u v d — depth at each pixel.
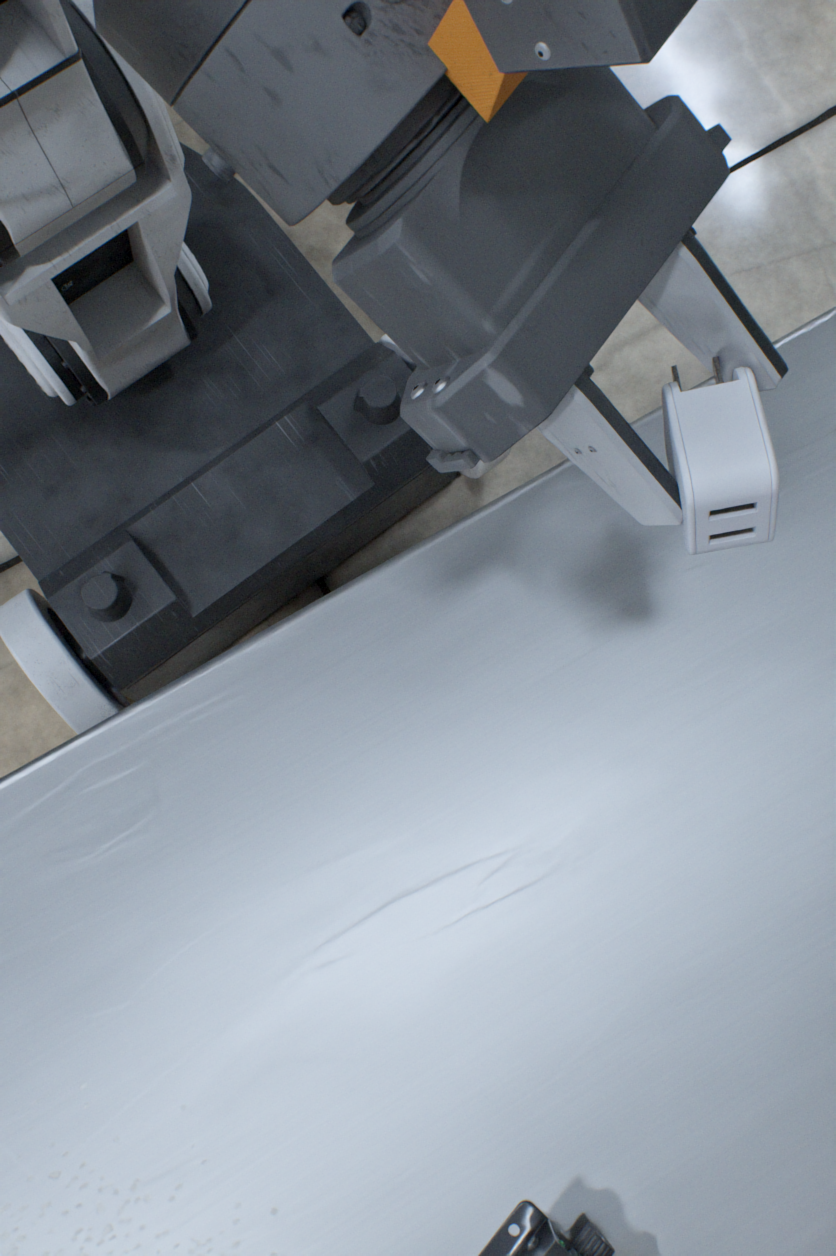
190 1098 0.473
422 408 0.327
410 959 0.484
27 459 1.302
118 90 0.834
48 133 0.807
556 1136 0.470
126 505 1.291
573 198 0.318
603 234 0.320
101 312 1.119
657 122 0.333
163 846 0.494
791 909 0.489
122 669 1.230
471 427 0.321
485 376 0.311
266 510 1.267
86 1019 0.480
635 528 0.524
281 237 1.360
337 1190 0.466
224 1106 0.473
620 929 0.487
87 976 0.483
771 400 0.537
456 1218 0.464
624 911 0.489
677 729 0.505
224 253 1.356
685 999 0.481
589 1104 0.473
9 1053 0.477
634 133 0.325
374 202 0.315
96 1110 0.472
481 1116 0.472
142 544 1.258
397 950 0.485
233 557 1.255
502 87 0.276
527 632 0.514
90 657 1.211
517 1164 0.468
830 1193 0.466
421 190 0.302
